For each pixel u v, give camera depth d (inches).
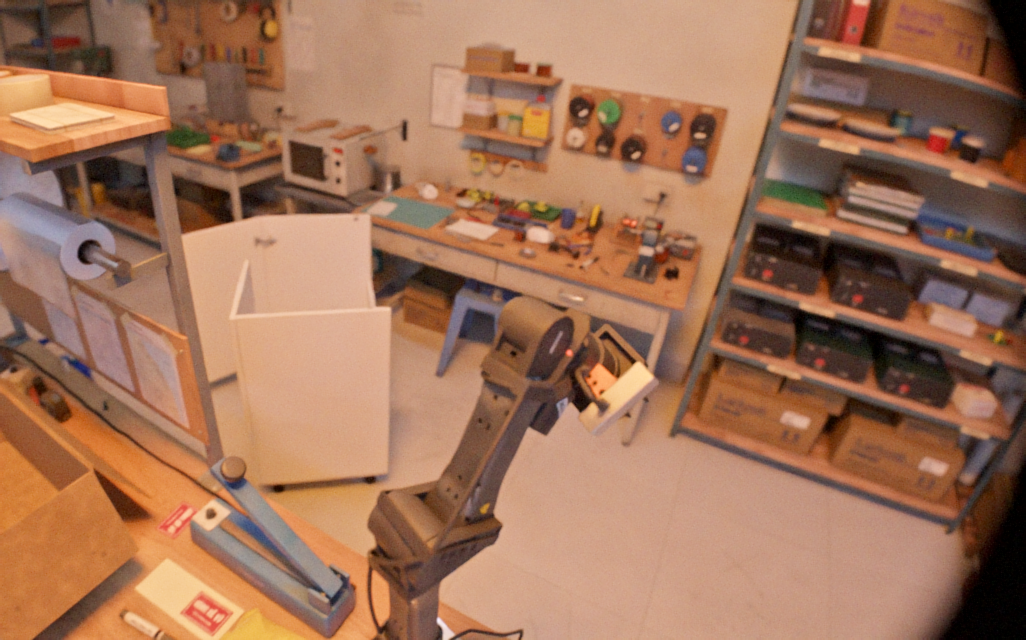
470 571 69.79
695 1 80.62
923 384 69.24
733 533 75.66
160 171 30.45
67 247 30.07
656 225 78.38
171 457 44.30
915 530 74.44
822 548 72.81
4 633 25.83
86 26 162.04
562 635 62.35
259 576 33.52
